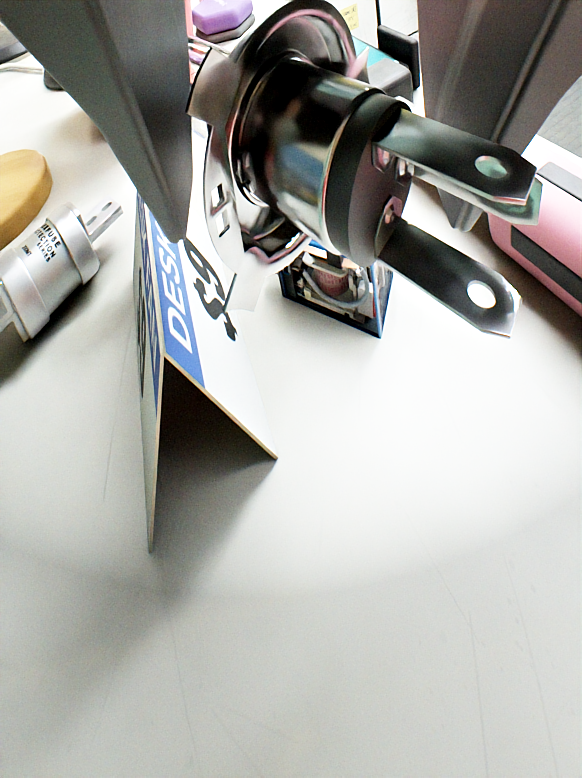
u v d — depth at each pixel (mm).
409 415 107
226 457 109
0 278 143
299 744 72
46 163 236
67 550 101
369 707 74
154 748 75
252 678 79
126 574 95
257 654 81
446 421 104
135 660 84
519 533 86
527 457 95
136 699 80
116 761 75
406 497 95
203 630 86
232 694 78
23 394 136
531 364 110
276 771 71
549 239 114
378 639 79
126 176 223
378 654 78
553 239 113
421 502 93
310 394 116
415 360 117
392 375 116
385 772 68
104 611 91
